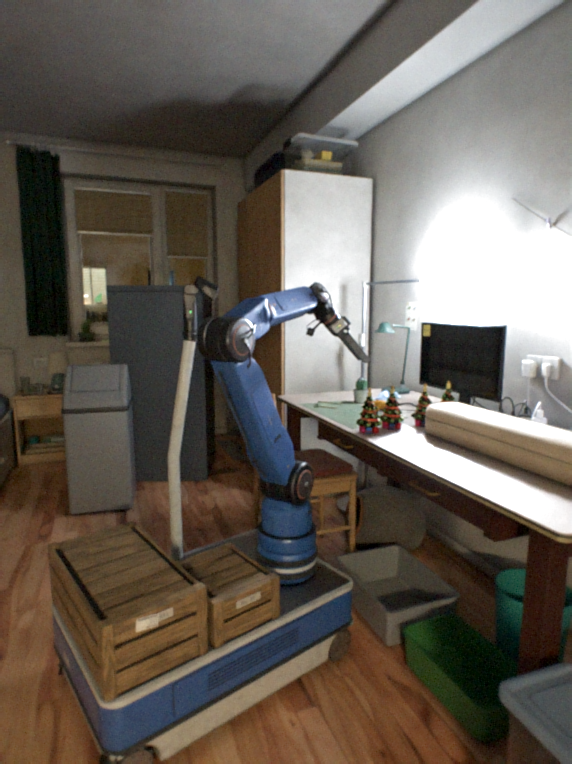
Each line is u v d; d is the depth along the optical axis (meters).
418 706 1.424
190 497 3.011
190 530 2.561
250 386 1.314
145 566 1.335
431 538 2.467
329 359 2.877
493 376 1.820
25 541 2.442
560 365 1.745
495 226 1.992
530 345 1.863
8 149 3.619
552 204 1.739
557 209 1.722
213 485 3.215
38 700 1.448
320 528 2.470
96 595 1.209
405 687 1.496
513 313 1.931
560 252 1.720
